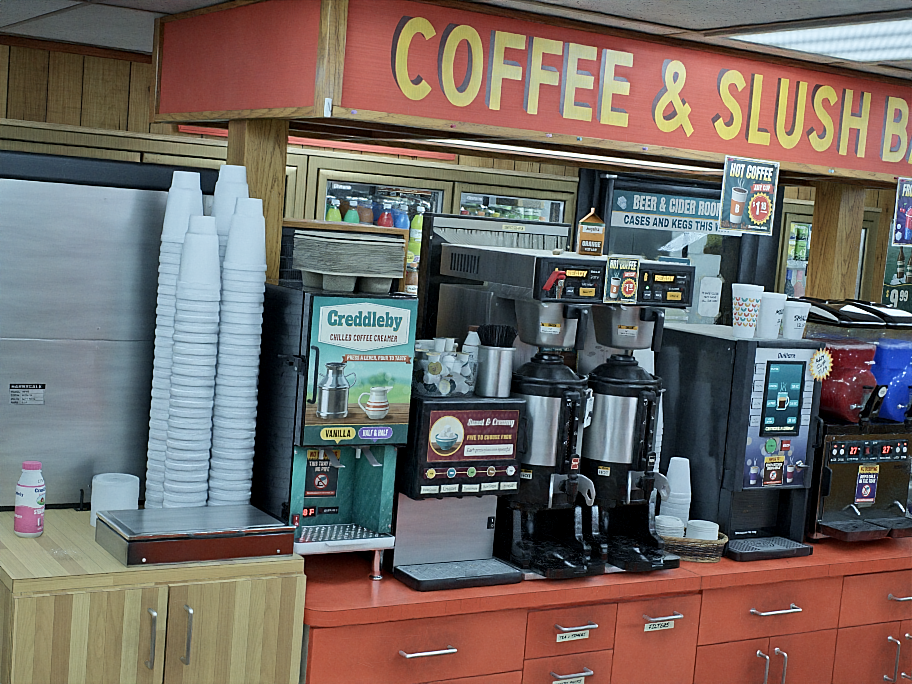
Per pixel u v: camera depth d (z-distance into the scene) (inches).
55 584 114.56
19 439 134.34
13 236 131.62
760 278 282.27
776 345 159.05
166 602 119.15
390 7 127.57
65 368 135.84
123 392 139.24
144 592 117.97
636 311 149.51
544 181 251.87
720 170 182.68
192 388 130.57
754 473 160.28
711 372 162.35
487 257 149.91
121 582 117.56
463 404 137.55
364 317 131.04
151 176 137.87
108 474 134.74
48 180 132.75
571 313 143.33
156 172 138.09
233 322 132.15
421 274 162.90
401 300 132.92
